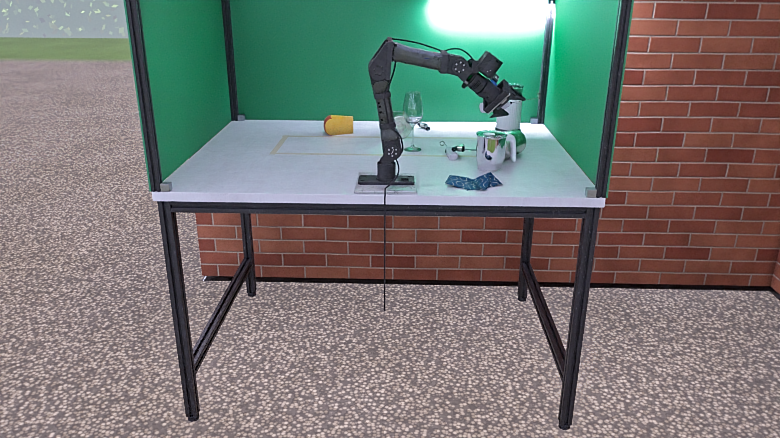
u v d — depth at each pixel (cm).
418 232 338.7
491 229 336.8
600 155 203.6
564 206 208.1
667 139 316.8
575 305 222.1
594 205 207.7
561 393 239.2
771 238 333.9
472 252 341.9
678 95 309.0
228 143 267.2
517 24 288.5
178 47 233.3
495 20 288.1
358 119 306.1
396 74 298.0
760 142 316.0
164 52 219.9
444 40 291.9
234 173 229.2
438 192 211.2
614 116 197.2
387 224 337.6
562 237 337.2
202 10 259.8
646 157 320.4
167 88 223.2
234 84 298.7
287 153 253.5
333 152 255.2
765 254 337.2
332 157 248.6
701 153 318.8
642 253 339.1
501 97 206.9
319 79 299.8
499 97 207.0
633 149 319.1
